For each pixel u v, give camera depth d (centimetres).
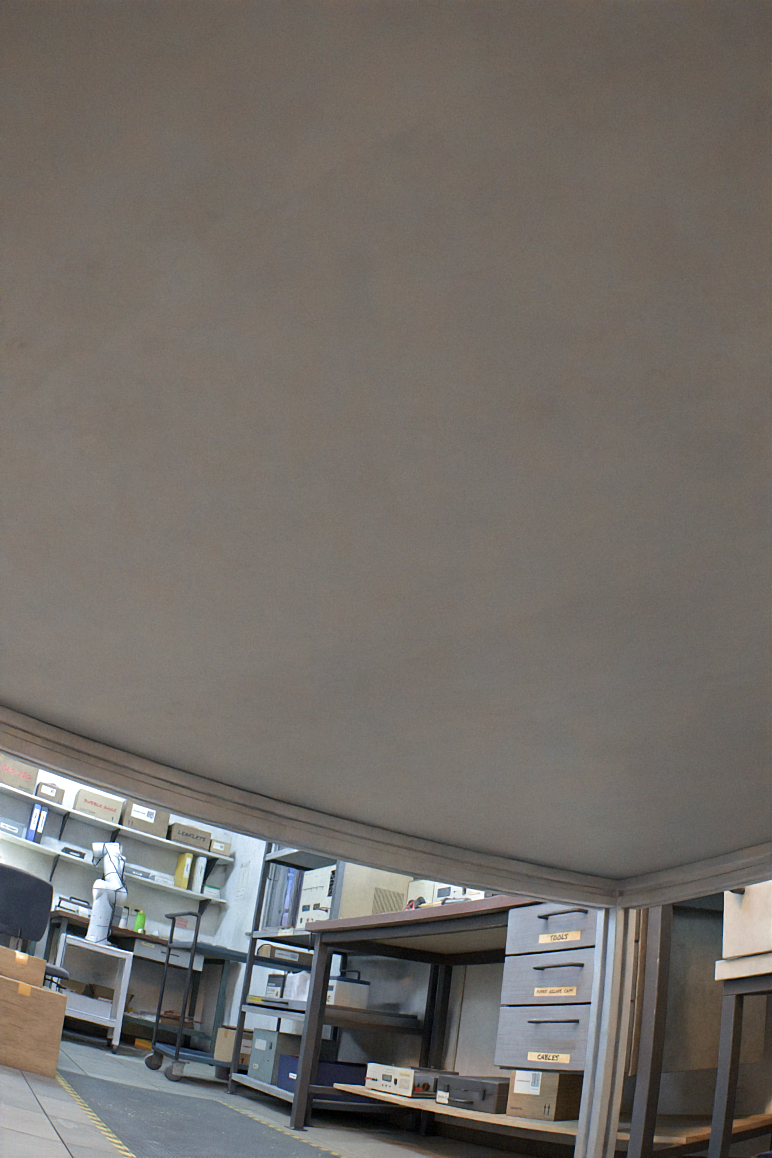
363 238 31.1
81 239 31.8
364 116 26.2
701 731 68.0
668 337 33.3
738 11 20.0
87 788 575.0
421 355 36.3
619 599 51.4
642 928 159.5
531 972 179.7
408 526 47.5
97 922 434.7
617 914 118.2
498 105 25.2
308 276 33.0
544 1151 219.5
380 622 57.4
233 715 76.1
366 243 31.3
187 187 29.4
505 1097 200.9
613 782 80.8
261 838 99.1
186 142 27.5
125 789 89.3
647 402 36.8
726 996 138.5
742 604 50.2
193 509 48.4
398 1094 245.3
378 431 40.9
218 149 27.8
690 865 109.4
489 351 35.6
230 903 569.5
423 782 86.1
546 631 55.8
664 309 32.0
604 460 40.6
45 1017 240.1
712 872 106.2
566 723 68.8
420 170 28.0
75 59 24.0
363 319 34.8
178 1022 487.7
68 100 25.7
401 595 54.0
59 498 49.0
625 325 33.1
